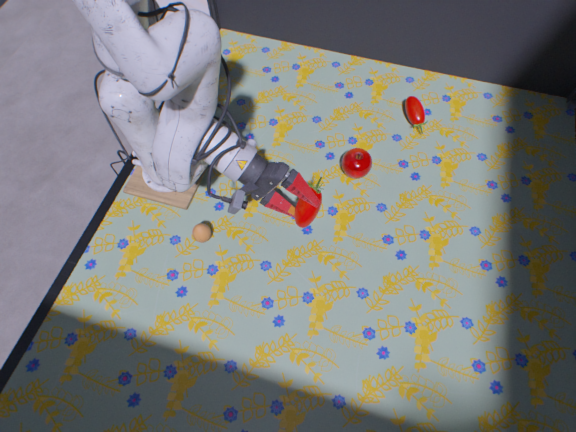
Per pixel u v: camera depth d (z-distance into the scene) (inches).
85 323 32.25
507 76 43.29
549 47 39.24
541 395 29.75
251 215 36.86
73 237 72.65
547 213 36.92
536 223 36.44
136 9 21.96
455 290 33.50
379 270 34.33
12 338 64.31
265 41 47.94
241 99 43.58
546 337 31.71
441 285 33.70
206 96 23.50
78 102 87.95
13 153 81.47
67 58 94.40
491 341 31.56
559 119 42.18
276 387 30.00
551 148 40.41
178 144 25.47
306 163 39.59
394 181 38.59
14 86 90.17
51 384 30.14
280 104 43.24
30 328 32.20
